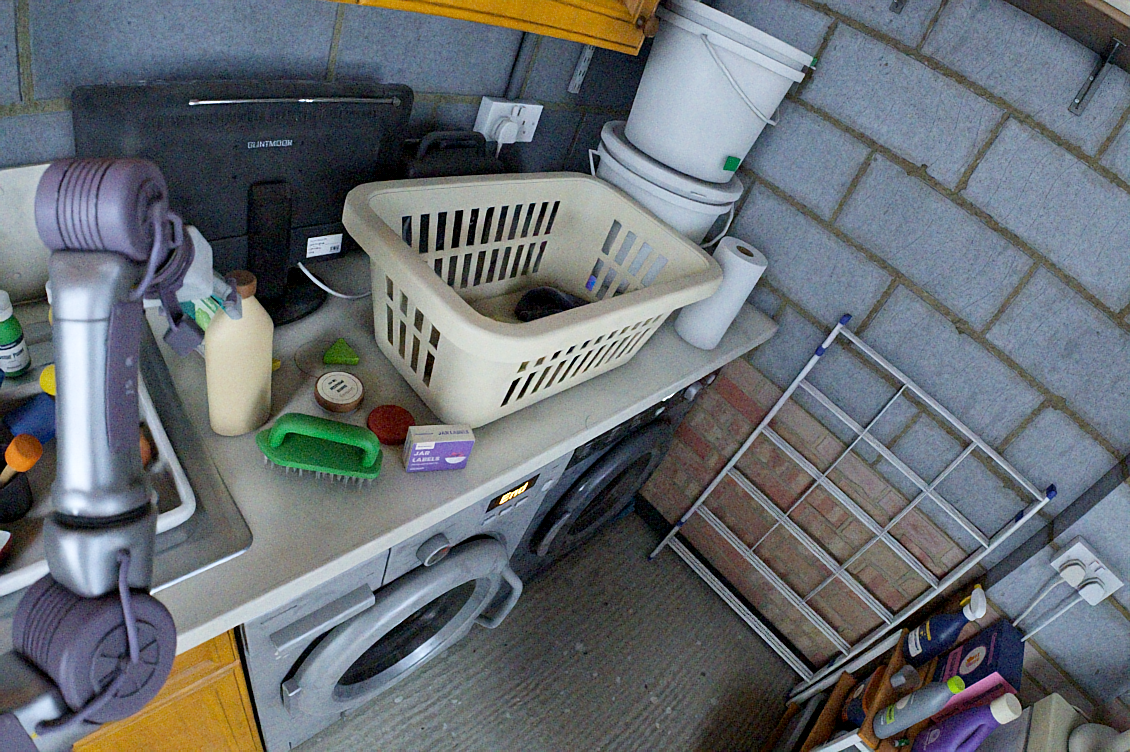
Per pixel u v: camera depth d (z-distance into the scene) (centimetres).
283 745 105.7
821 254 139.4
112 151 59.3
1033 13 89.8
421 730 128.9
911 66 112.0
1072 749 78.9
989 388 119.0
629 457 129.5
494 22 65.3
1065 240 100.4
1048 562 108.1
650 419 131.0
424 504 73.3
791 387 148.3
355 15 82.1
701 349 127.4
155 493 56.8
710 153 111.5
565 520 127.7
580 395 100.9
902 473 138.5
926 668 125.5
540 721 140.4
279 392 78.1
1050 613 109.3
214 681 65.6
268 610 62.4
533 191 104.4
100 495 32.5
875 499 145.3
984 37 99.7
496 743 132.5
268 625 64.3
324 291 95.6
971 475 126.1
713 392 172.6
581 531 153.8
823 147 131.4
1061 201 99.0
